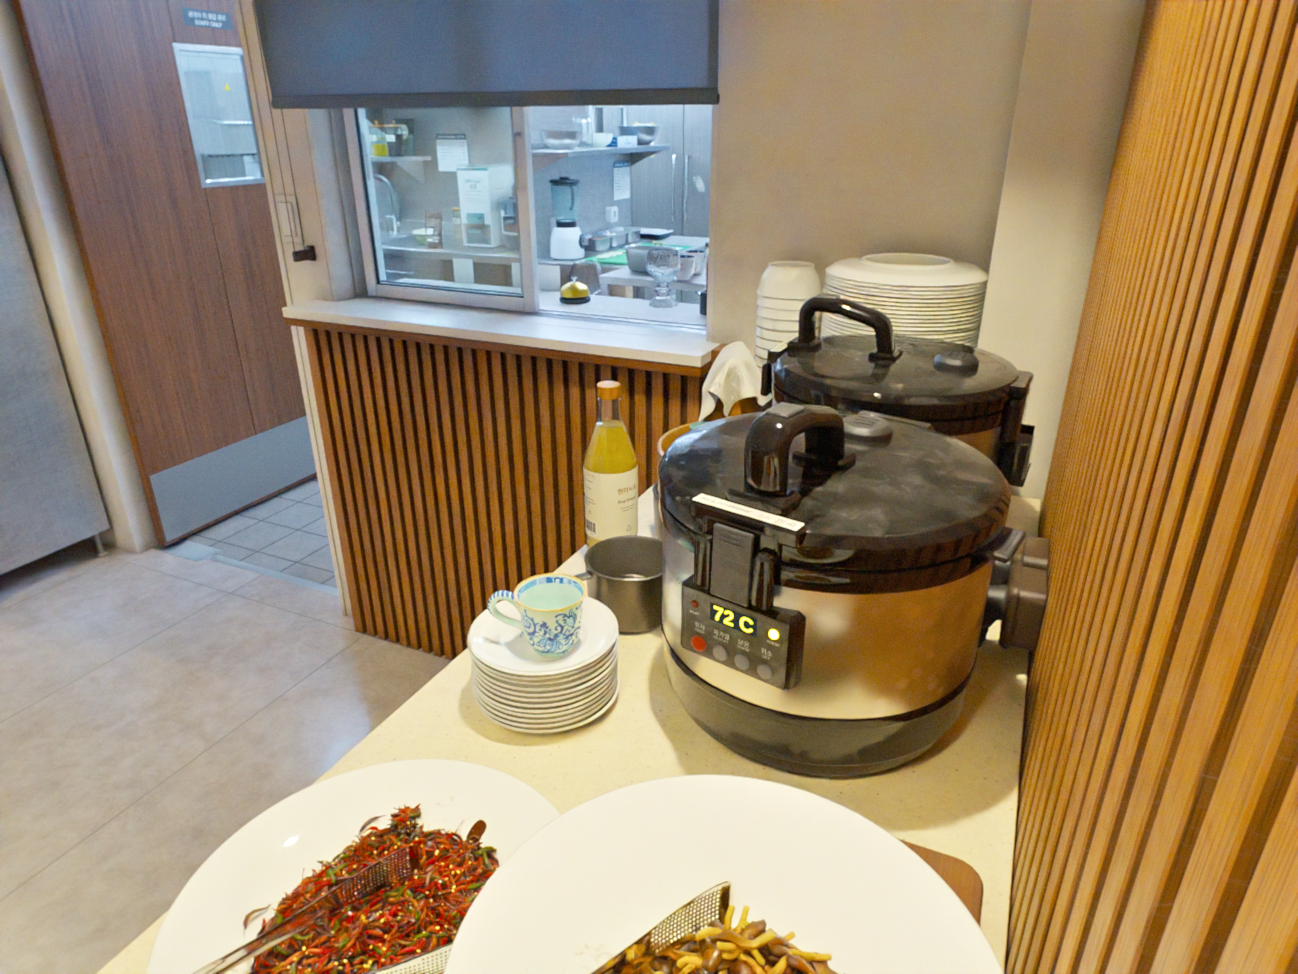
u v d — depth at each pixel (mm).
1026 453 1118
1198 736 253
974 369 1143
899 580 711
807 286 1583
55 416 2861
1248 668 230
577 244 4052
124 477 3027
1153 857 279
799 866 564
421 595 2456
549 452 2062
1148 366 493
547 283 2391
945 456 852
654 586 1047
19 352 2725
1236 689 233
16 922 1690
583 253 4106
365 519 2437
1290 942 165
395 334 2054
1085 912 382
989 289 1368
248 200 3227
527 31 1687
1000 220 1324
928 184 1539
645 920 547
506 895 525
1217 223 371
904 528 708
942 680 789
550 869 548
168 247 2965
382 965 607
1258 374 277
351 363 2233
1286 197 266
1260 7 370
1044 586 963
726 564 731
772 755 811
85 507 3008
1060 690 641
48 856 1842
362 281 2313
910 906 522
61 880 1784
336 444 2394
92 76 2641
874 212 1596
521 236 2026
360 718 2265
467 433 2163
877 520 718
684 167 5832
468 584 2362
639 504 1440
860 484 781
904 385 1082
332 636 2626
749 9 1557
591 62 1655
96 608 2780
